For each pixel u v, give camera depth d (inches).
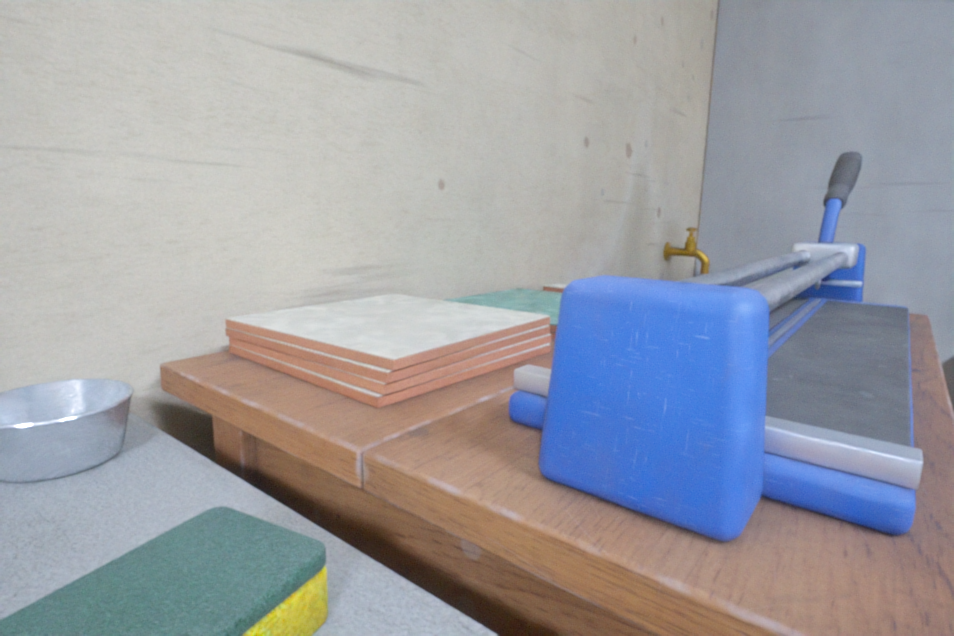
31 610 6.63
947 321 49.10
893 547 7.97
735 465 7.72
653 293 8.32
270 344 16.34
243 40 18.60
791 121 54.67
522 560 8.69
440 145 26.93
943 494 9.56
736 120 57.79
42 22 14.32
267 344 16.44
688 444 8.04
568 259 38.73
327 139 21.76
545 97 33.75
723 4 57.09
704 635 6.94
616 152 42.65
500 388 15.12
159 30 16.54
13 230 14.42
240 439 16.51
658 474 8.36
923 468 10.57
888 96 49.63
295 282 21.45
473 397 14.33
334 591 8.92
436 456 10.75
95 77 15.41
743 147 57.72
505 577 11.03
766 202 57.04
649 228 50.14
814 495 8.74
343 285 23.33
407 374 13.78
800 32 53.19
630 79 42.97
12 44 13.91
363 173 23.40
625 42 41.46
